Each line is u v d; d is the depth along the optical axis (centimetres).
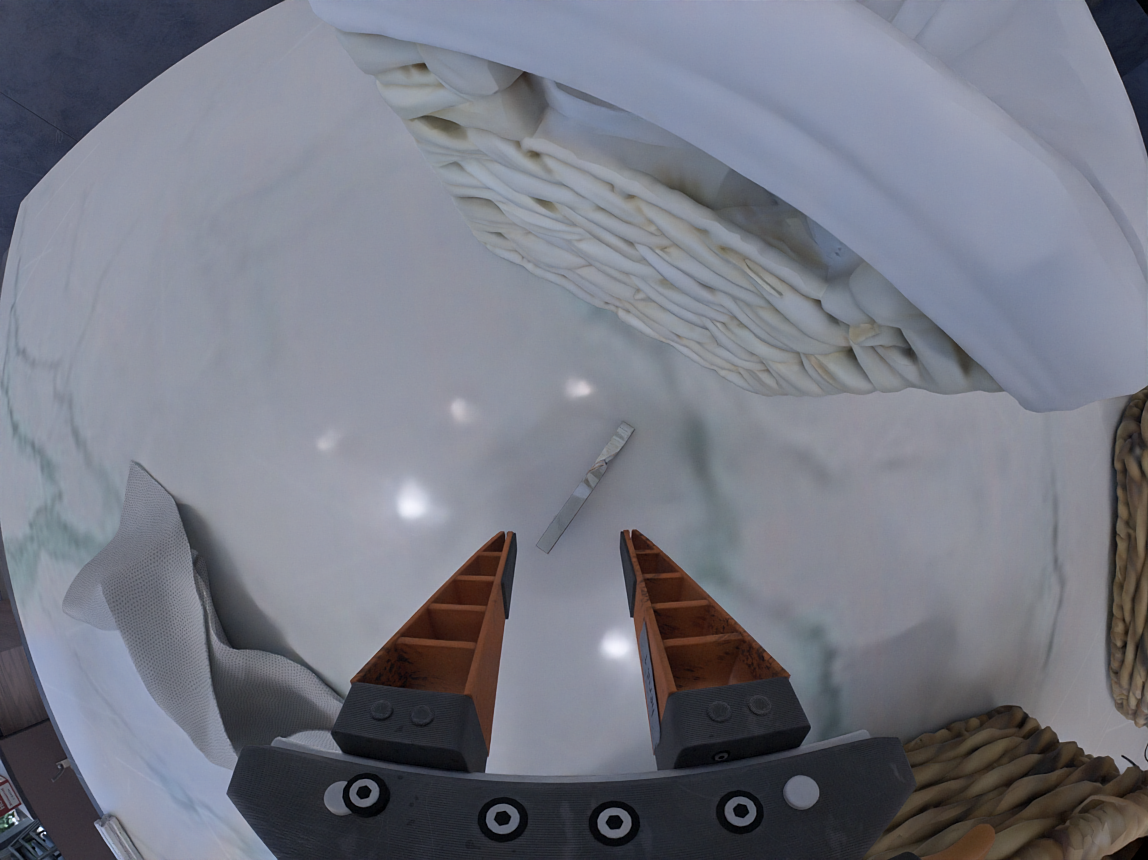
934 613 15.7
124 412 17.0
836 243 7.2
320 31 18.0
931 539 15.9
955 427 16.1
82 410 17.1
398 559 16.4
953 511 15.9
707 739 5.8
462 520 16.4
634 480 16.4
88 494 16.9
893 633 15.7
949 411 16.2
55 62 19.2
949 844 7.5
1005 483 15.9
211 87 18.0
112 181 18.0
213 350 17.0
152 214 17.6
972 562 15.8
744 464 16.3
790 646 15.9
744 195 8.2
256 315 17.0
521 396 16.6
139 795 15.8
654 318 14.2
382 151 17.3
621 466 16.4
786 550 16.1
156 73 32.4
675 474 16.3
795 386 12.1
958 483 16.0
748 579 16.1
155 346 17.1
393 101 7.6
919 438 16.2
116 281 17.5
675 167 7.7
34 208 18.4
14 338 17.8
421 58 6.0
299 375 16.8
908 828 9.3
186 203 17.5
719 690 6.8
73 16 15.8
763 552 16.1
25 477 17.1
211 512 16.6
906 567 15.9
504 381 16.6
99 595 12.2
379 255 17.0
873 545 16.0
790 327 9.3
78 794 32.3
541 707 16.0
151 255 17.4
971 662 15.5
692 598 10.5
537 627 16.2
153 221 17.6
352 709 6.3
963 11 6.4
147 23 24.4
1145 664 10.3
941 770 11.5
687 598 10.7
